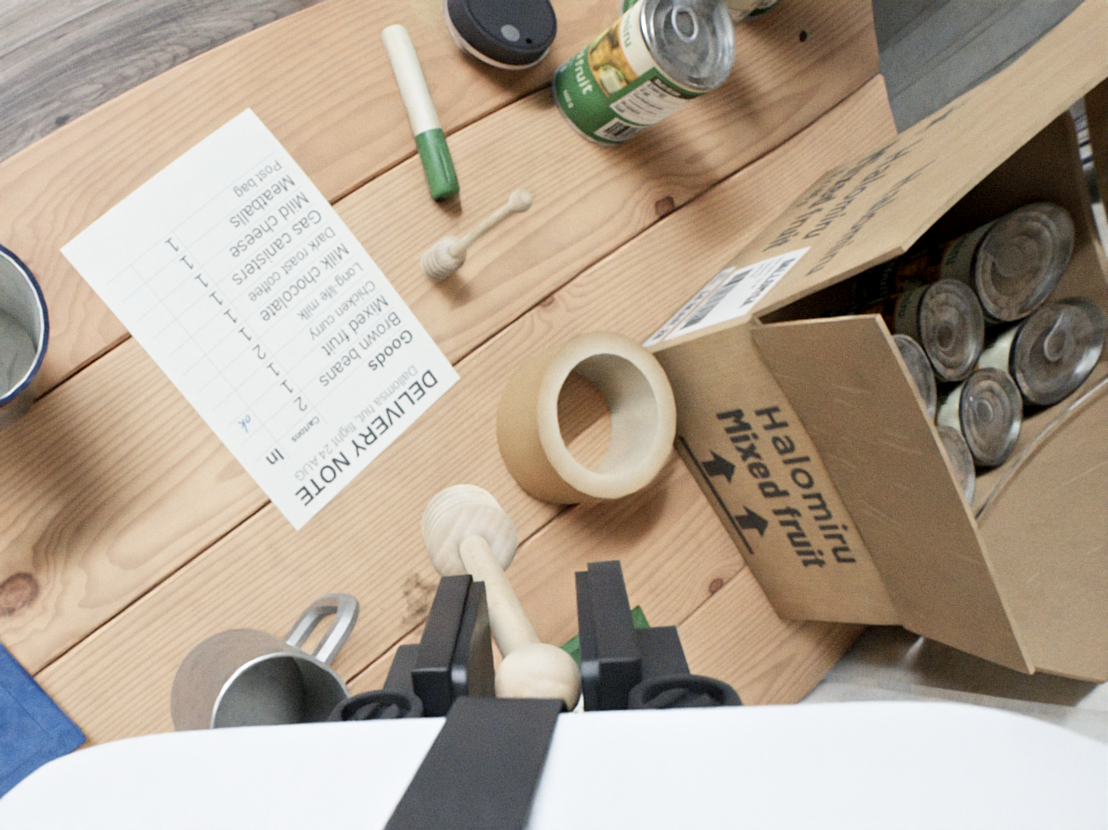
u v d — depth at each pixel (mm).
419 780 62
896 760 56
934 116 541
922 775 54
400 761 69
